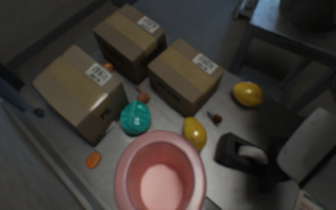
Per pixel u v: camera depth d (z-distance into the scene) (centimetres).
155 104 52.0
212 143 46.5
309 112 137.3
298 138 26.2
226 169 43.6
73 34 180.6
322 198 22.6
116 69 57.9
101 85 40.7
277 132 47.5
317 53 66.2
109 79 41.5
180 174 33.7
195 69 45.9
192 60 47.2
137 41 48.0
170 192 32.4
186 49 49.1
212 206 37.9
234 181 42.4
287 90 146.3
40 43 168.7
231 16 187.2
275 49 166.0
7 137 32.9
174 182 33.2
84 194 36.6
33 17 153.3
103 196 41.6
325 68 155.2
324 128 23.6
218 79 45.6
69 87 40.7
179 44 50.0
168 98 49.4
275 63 158.8
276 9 74.6
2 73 135.9
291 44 68.9
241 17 186.2
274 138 31.2
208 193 41.4
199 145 41.6
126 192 22.9
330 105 139.5
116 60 52.4
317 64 157.3
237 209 39.8
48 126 49.7
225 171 43.4
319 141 23.8
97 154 44.9
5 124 37.6
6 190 20.5
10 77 141.8
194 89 43.5
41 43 169.4
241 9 173.4
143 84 55.1
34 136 41.2
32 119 50.7
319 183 23.1
